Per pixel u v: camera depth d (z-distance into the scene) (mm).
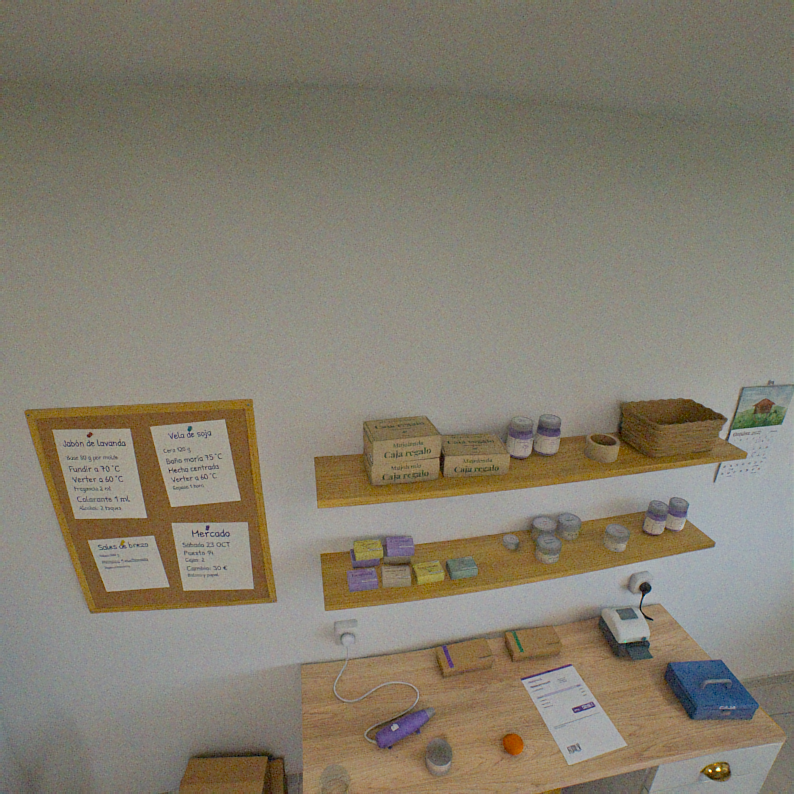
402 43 697
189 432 1156
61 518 1172
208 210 994
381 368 1199
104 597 1291
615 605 1729
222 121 934
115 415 1106
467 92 966
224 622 1412
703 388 1418
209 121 929
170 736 1573
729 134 1133
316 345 1149
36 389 1058
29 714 1420
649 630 1517
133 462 1157
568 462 1226
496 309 1197
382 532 1384
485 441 1213
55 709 1432
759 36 639
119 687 1445
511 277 1173
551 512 1478
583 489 1469
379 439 1083
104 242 975
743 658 2081
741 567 1810
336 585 1244
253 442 1191
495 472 1162
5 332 1000
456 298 1168
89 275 993
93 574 1256
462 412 1285
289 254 1061
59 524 1177
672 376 1377
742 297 1323
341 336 1152
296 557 1364
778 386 1468
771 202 1226
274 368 1150
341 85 931
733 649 2035
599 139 1082
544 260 1171
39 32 647
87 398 1090
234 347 1114
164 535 1249
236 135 949
